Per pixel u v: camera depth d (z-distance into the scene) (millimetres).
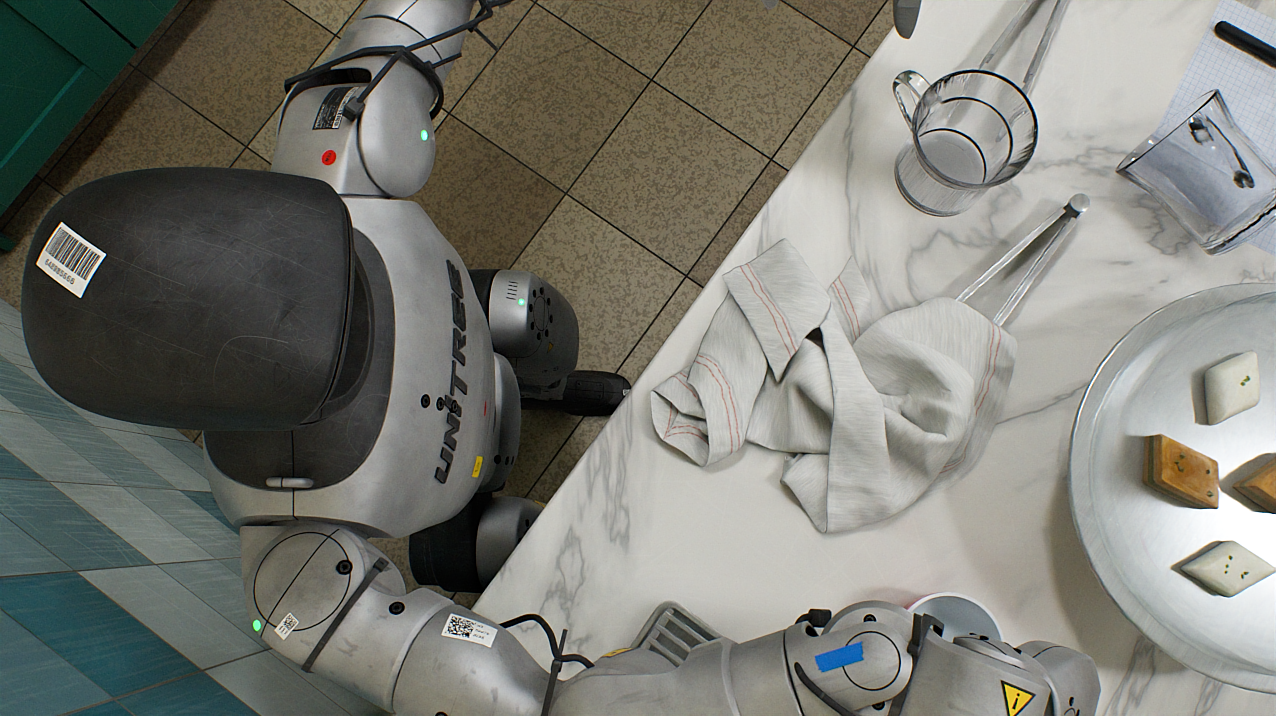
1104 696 747
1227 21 822
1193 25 822
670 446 780
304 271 409
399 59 635
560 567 768
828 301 774
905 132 814
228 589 1169
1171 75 817
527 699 534
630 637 759
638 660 542
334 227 423
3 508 966
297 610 551
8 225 1778
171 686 859
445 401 629
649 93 1792
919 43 825
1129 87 816
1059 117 813
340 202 432
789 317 761
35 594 850
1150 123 811
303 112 625
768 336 761
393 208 614
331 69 635
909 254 799
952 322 757
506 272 1041
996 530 766
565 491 776
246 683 965
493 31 1815
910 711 471
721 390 763
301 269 409
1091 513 678
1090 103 814
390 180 623
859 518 756
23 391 1349
